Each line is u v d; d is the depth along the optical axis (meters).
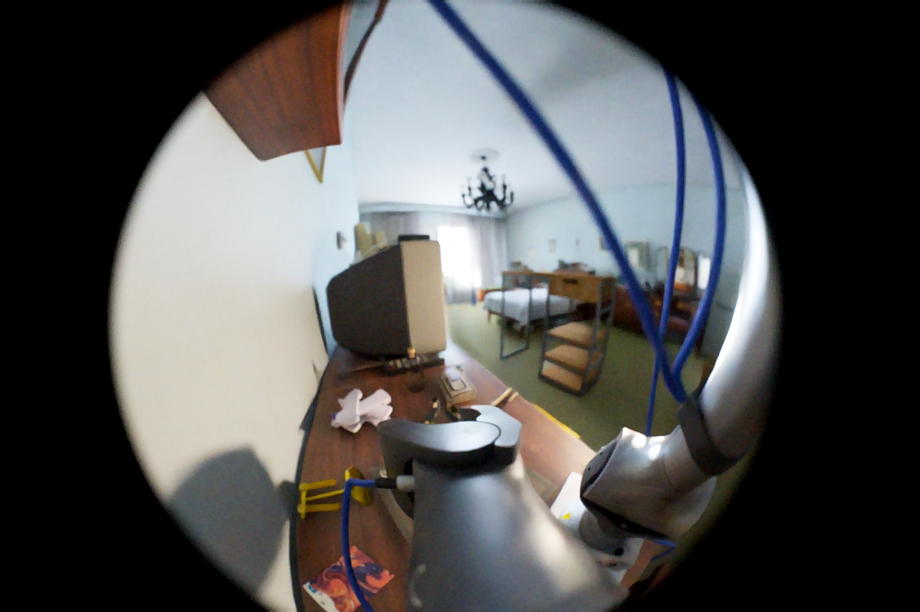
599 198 2.632
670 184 1.093
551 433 0.261
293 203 0.321
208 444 0.054
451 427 0.116
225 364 0.116
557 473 0.186
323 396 0.386
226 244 0.118
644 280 2.245
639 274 2.321
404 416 0.338
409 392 0.416
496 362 2.087
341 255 1.191
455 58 0.473
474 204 2.455
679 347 1.570
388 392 0.416
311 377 0.399
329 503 0.148
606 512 0.069
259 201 0.175
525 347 2.344
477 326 3.417
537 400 1.384
